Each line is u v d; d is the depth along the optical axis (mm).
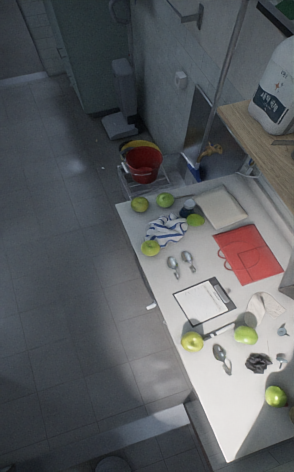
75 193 2277
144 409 1643
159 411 1638
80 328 1836
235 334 939
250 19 880
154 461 1540
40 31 2451
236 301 1034
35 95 2760
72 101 2722
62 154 2447
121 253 2055
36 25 2398
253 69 954
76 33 1857
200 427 1260
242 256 1094
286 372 934
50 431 1601
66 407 1649
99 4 1736
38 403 1659
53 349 1783
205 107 1350
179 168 2044
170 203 1151
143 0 1572
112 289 1943
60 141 2509
